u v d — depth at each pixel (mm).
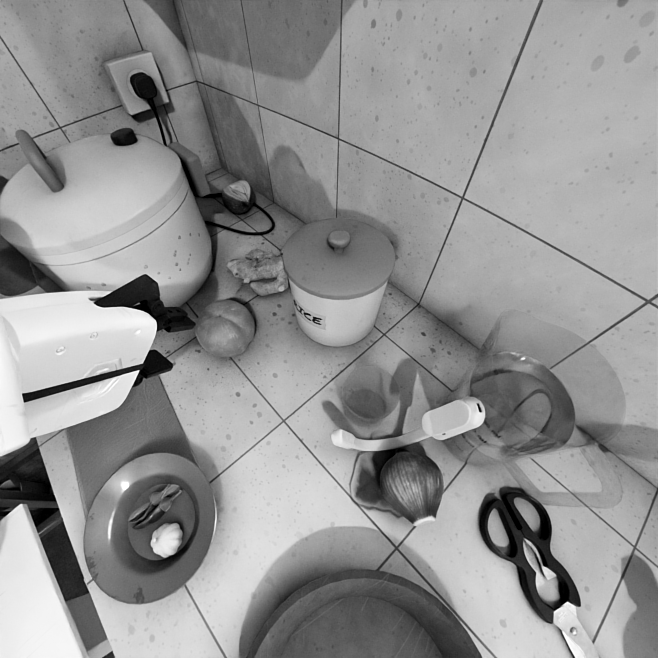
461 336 447
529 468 342
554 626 260
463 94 246
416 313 473
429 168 319
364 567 296
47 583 371
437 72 250
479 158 271
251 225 605
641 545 291
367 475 346
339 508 329
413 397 398
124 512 317
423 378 412
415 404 393
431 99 270
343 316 368
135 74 470
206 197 669
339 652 244
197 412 395
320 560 301
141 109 516
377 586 250
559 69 189
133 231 337
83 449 365
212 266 543
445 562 295
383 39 266
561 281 280
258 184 646
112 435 376
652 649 244
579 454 347
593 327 280
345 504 331
